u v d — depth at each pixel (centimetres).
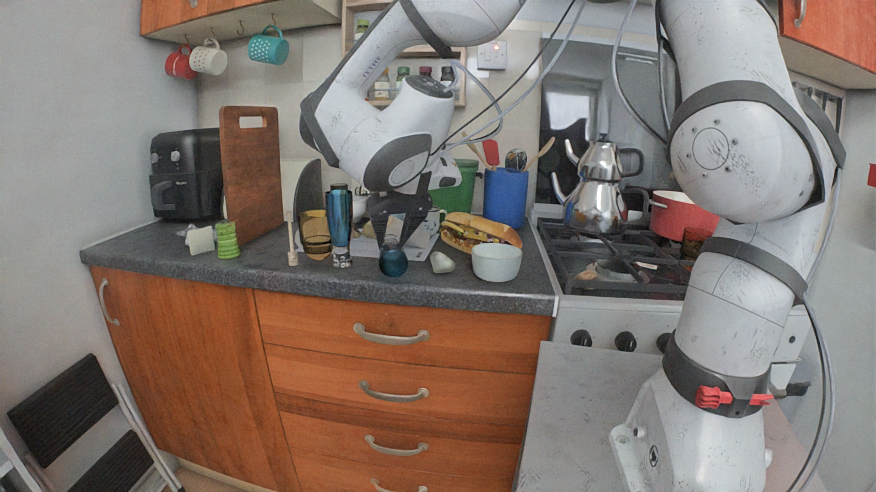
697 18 25.0
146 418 98.8
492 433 77.3
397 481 86.9
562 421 42.9
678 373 31.8
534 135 110.5
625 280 73.1
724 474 24.7
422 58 107.4
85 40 67.2
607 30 96.8
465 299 65.1
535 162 113.0
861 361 77.7
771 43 21.0
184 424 94.8
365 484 89.2
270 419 86.2
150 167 102.9
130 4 78.5
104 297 84.0
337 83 46.9
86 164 77.4
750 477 23.9
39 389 61.4
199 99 120.2
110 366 88.3
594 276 67.1
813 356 103.1
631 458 35.1
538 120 108.9
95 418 75.5
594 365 54.1
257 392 83.7
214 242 86.3
